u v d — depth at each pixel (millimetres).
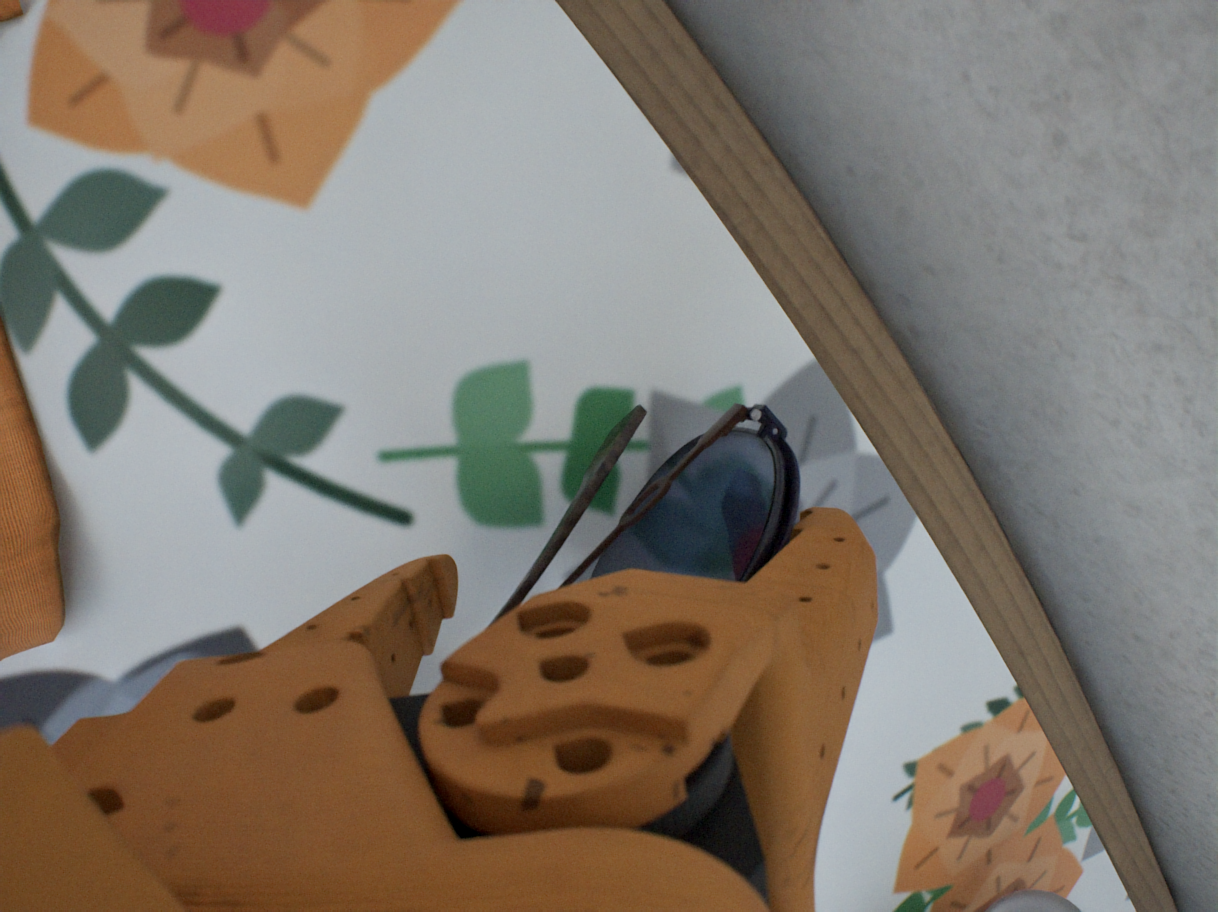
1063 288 134
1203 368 115
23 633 106
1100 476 165
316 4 117
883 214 166
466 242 133
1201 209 95
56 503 115
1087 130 104
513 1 128
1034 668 203
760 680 54
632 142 140
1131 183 103
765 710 55
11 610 102
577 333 142
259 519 128
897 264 176
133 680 123
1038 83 105
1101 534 180
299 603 132
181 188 115
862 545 91
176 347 119
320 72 119
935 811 195
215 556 126
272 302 123
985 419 192
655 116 143
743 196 151
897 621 178
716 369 152
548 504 145
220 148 116
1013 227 134
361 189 125
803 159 175
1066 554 203
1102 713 254
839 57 138
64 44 103
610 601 52
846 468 166
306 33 117
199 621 126
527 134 133
